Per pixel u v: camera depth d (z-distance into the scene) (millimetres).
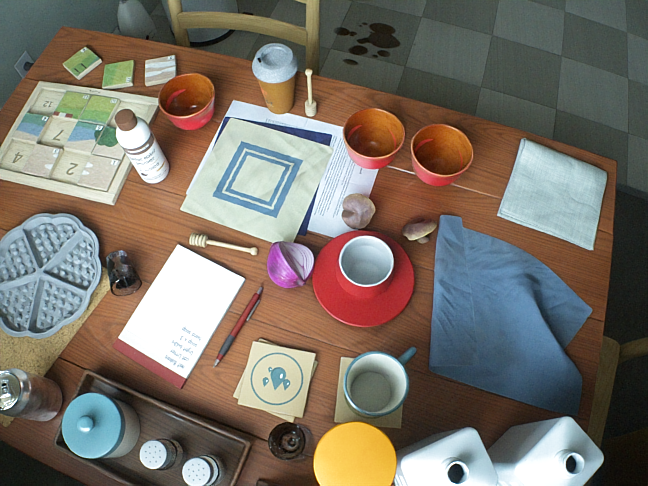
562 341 725
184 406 699
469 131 874
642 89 1857
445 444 506
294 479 659
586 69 1893
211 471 580
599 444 939
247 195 826
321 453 459
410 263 758
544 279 763
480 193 828
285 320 747
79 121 879
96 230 809
